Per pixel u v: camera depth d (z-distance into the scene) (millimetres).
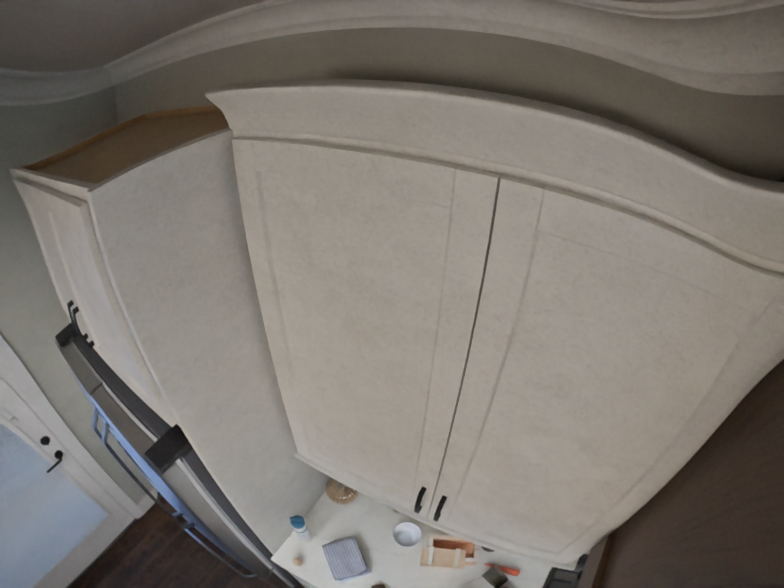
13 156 989
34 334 1261
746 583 313
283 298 830
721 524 360
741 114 431
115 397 968
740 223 305
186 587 1729
